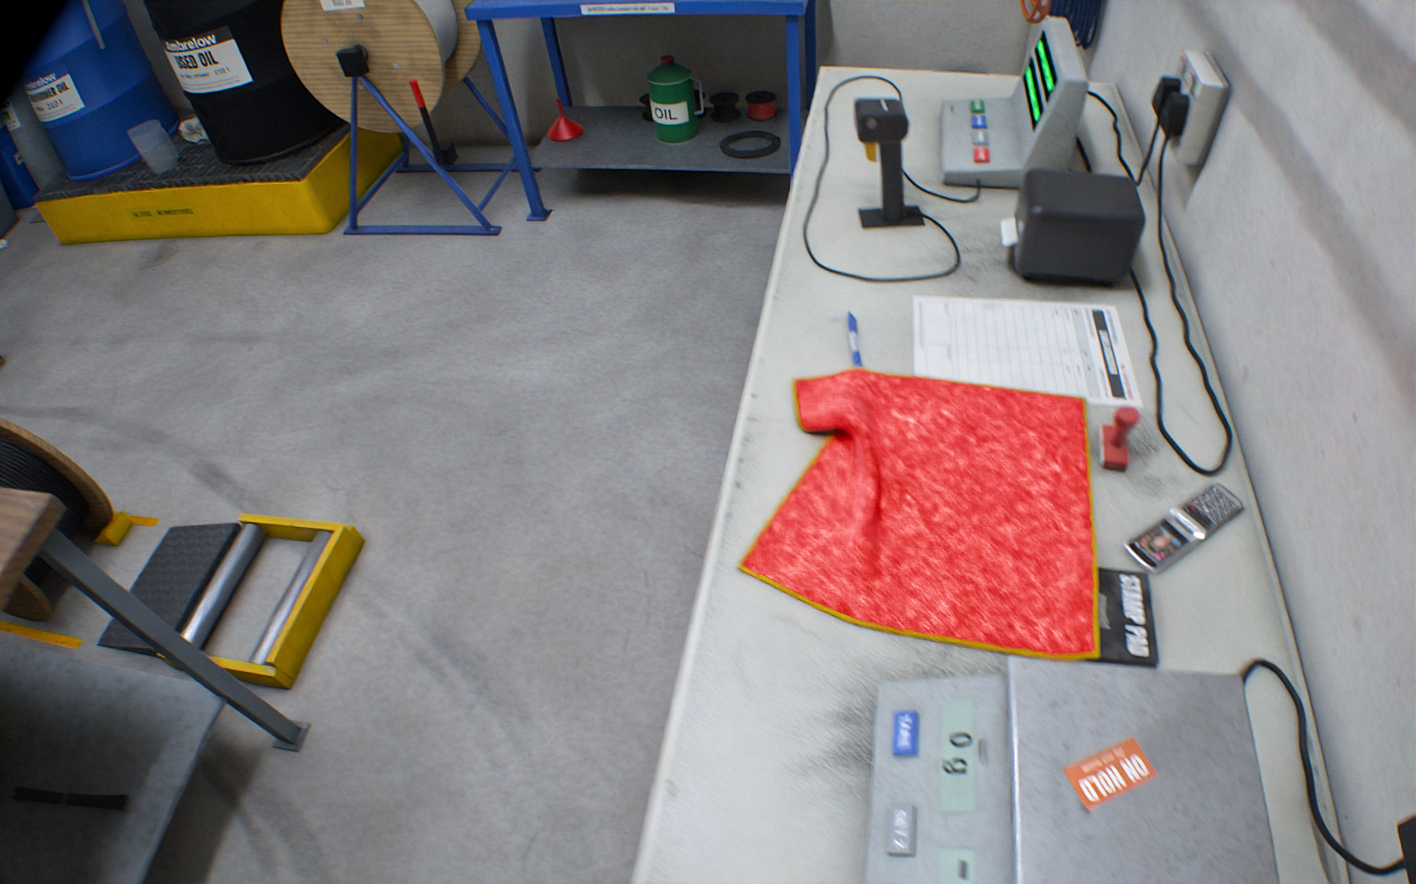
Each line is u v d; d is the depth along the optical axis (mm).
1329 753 700
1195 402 992
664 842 677
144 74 2861
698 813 692
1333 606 722
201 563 1922
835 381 1017
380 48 2406
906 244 1216
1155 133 1159
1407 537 618
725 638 799
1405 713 597
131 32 2750
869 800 696
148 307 2732
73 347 2613
